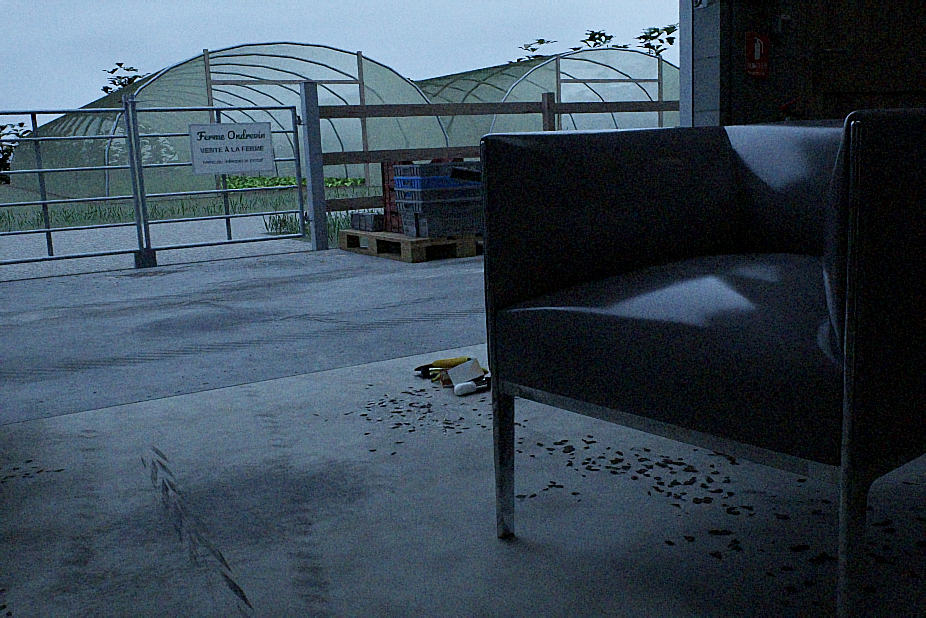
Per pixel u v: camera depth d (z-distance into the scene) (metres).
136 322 4.039
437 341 3.349
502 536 1.638
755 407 1.163
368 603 1.426
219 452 2.195
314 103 6.545
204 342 3.527
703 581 1.448
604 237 1.566
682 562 1.516
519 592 1.439
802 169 1.642
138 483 2.008
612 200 1.571
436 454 2.109
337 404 2.568
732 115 3.457
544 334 1.464
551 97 7.578
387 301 4.294
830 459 1.100
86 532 1.753
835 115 3.785
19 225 10.464
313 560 1.587
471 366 2.637
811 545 1.556
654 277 1.430
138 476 2.053
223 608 1.432
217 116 6.273
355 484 1.941
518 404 2.485
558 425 2.284
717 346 1.214
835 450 1.093
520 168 1.517
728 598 1.391
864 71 3.822
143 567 1.590
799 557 1.514
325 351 3.266
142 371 3.085
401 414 2.442
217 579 1.531
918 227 1.084
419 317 3.846
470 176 2.799
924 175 1.081
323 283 4.992
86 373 3.093
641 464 1.977
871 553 1.513
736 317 1.226
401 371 2.918
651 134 1.713
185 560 1.610
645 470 1.941
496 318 1.563
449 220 5.826
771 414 1.147
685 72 3.563
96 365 3.209
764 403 1.152
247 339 3.547
